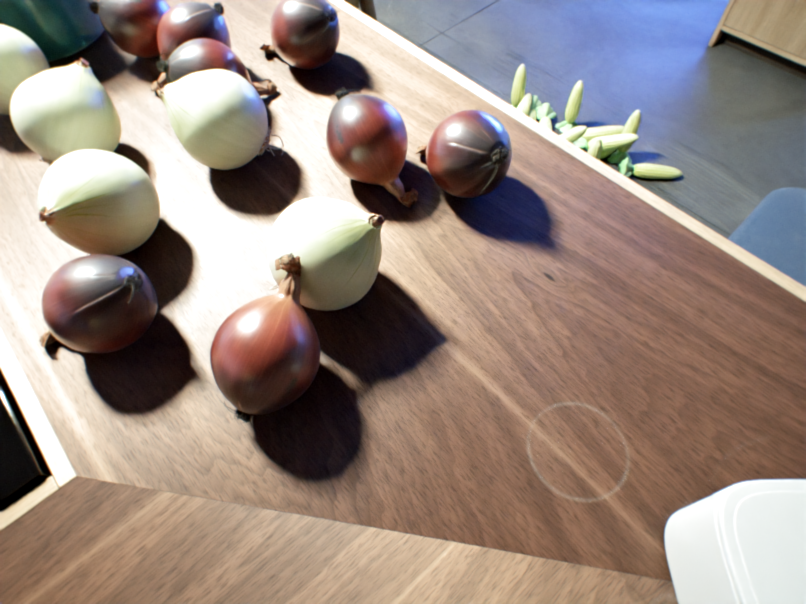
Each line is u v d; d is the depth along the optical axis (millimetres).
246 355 310
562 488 325
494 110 514
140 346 394
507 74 2046
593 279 405
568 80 2007
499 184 432
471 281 410
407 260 424
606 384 359
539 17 2236
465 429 348
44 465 353
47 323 349
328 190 469
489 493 326
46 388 380
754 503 250
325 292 349
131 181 396
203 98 422
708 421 342
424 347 381
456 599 297
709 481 323
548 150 481
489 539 312
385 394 364
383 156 426
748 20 1916
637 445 337
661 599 292
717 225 1606
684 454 332
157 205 421
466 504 323
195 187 480
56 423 365
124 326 356
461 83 538
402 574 305
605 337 378
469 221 442
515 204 449
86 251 407
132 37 543
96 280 344
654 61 2039
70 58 597
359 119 416
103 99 463
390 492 329
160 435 357
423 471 335
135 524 327
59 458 352
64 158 389
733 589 236
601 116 1891
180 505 332
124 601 305
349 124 417
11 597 310
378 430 350
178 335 398
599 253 417
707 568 257
